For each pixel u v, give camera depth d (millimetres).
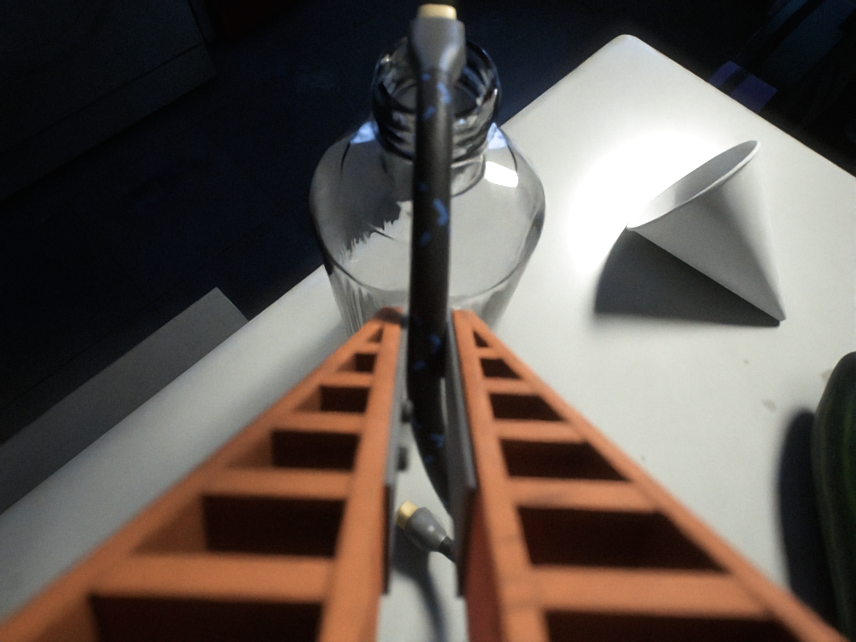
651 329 270
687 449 245
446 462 101
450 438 72
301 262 1239
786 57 1067
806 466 243
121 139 1373
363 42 1556
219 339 274
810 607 219
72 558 217
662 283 281
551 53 1565
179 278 1210
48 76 1144
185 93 1424
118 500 227
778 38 1066
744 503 235
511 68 1533
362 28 1581
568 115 329
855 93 1533
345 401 67
